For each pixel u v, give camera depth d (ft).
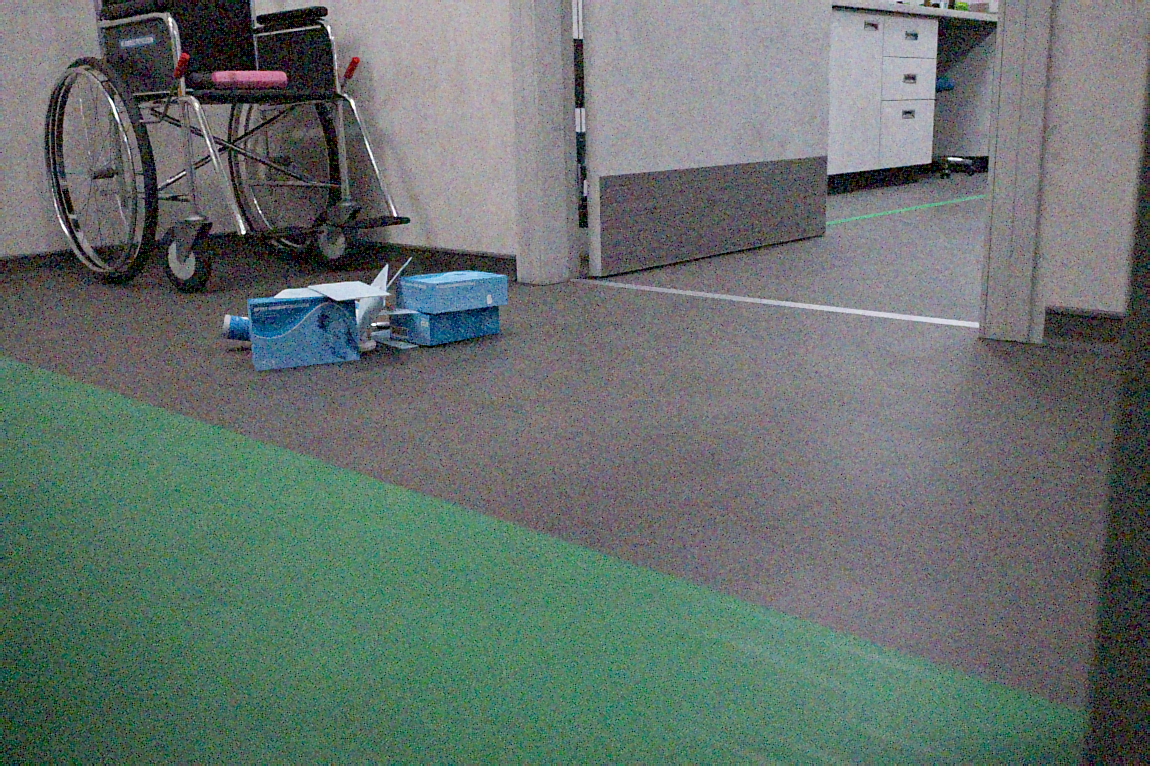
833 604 2.964
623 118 8.875
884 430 4.540
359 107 9.982
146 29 8.629
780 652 1.155
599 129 8.681
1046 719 1.014
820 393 5.159
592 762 0.969
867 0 16.426
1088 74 5.614
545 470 4.160
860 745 0.982
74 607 1.316
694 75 9.481
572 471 4.139
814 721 1.023
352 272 9.805
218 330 7.217
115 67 9.132
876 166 17.573
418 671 1.139
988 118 20.765
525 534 1.504
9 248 10.001
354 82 9.960
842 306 7.394
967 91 20.942
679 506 3.737
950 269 8.901
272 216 11.398
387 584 1.355
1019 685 2.523
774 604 2.975
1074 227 5.813
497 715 1.050
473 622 1.246
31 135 9.999
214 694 1.105
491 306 6.686
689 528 3.537
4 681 1.143
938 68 21.247
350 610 1.286
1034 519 3.522
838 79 16.316
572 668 1.135
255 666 1.160
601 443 4.480
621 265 9.119
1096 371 5.416
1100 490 3.765
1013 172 5.941
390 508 1.621
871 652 1.149
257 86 9.223
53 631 1.255
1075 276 5.860
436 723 1.040
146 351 6.609
